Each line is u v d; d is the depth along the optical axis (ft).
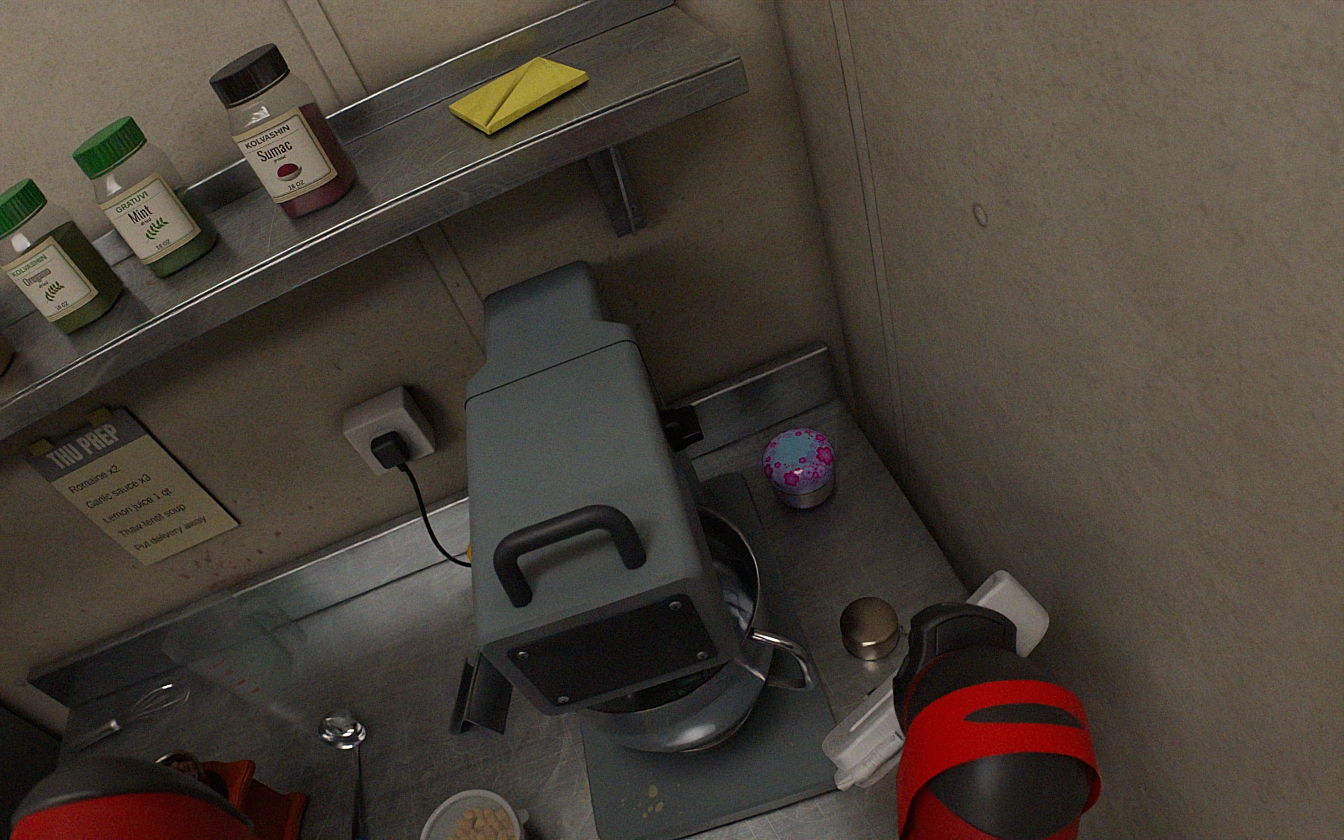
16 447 2.875
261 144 1.964
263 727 3.406
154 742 3.523
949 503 3.030
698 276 3.214
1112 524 1.784
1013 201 1.665
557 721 3.023
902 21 1.780
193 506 3.284
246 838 1.018
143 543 3.341
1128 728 2.069
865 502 3.291
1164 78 1.053
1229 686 1.476
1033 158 1.512
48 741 3.937
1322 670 1.155
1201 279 1.163
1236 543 1.313
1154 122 1.119
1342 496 1.003
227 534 3.457
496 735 3.055
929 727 1.249
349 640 3.623
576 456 1.965
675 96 2.025
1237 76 0.913
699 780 2.565
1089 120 1.280
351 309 2.916
